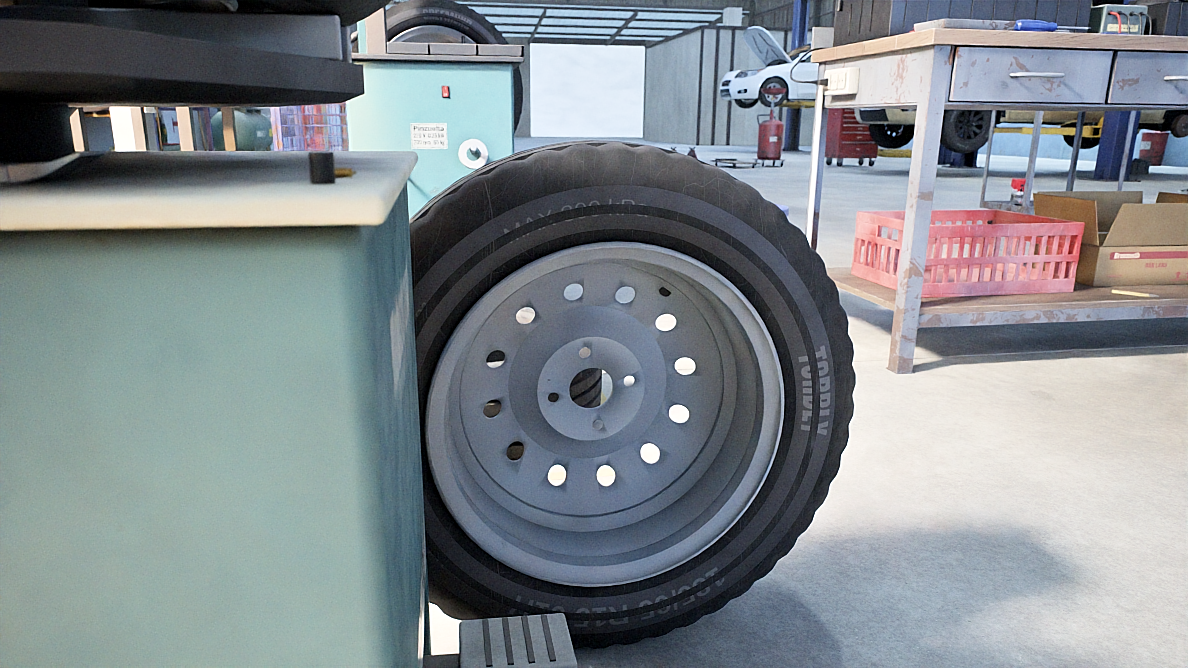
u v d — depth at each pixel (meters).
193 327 0.318
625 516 1.035
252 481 0.339
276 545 0.349
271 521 0.345
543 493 1.030
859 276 2.473
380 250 0.399
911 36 1.938
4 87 0.301
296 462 0.340
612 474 1.486
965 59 1.892
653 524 1.014
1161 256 2.361
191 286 0.314
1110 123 9.541
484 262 0.814
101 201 0.287
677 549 0.962
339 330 0.329
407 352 0.618
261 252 0.315
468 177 0.857
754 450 0.952
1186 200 2.503
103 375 0.317
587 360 1.000
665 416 1.057
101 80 0.314
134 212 0.290
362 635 0.368
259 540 0.347
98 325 0.312
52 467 0.323
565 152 0.825
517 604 0.923
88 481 0.327
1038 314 2.128
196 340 0.320
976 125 9.948
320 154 0.342
